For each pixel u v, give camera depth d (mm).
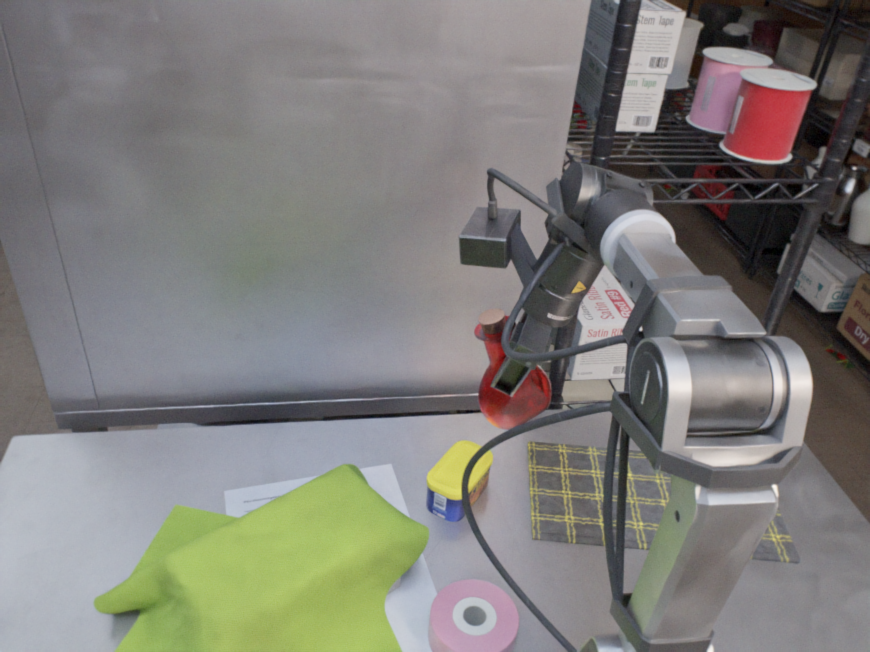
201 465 942
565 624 789
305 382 1040
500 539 878
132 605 736
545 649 763
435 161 883
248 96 806
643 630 524
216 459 953
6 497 877
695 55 4777
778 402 448
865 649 791
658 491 957
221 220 883
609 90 867
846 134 948
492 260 696
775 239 3417
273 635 672
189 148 828
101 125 799
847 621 818
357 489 779
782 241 3428
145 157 826
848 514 953
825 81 3124
